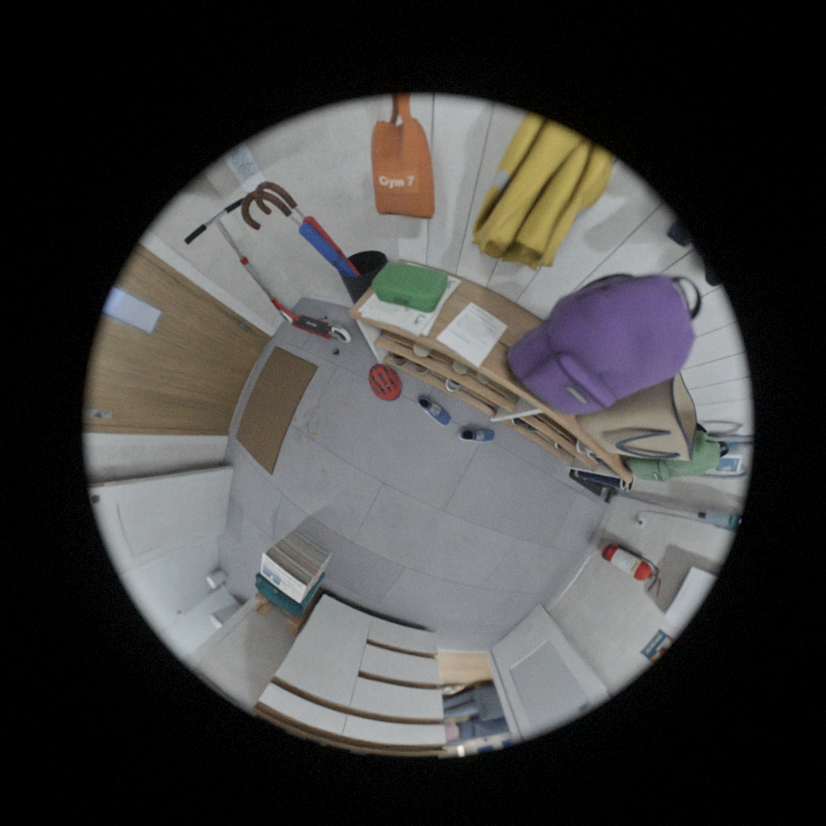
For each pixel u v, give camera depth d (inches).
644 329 3.10
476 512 31.58
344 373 33.63
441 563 30.60
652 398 5.56
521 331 15.96
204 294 11.23
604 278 4.58
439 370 24.19
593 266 6.19
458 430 32.82
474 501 31.77
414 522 31.42
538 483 31.98
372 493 31.84
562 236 4.76
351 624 21.58
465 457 32.44
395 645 19.44
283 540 24.54
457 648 27.10
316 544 29.52
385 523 31.36
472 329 15.83
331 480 31.96
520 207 4.25
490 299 16.27
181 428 16.70
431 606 29.36
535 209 4.05
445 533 31.23
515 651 19.24
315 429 32.73
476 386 24.04
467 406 33.17
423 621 28.75
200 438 22.57
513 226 5.87
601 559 23.34
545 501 31.63
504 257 10.40
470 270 14.89
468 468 32.28
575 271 7.90
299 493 31.62
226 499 29.65
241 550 29.49
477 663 25.46
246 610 13.52
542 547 30.62
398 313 15.52
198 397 19.91
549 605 27.19
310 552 26.10
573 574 28.43
